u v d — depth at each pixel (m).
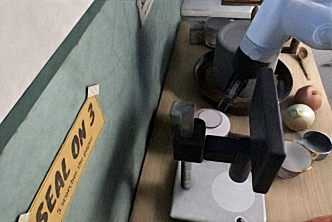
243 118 0.834
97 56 0.383
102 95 0.415
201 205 0.629
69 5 0.297
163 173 0.717
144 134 0.740
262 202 0.628
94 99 0.383
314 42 0.467
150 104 0.781
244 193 0.644
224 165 0.698
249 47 0.523
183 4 1.262
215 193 0.647
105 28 0.401
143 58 0.647
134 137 0.635
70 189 0.336
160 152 0.763
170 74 0.995
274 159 0.366
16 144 0.233
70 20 0.303
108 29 0.413
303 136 0.755
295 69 0.982
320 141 0.758
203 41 1.102
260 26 0.494
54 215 0.304
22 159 0.243
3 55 0.210
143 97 0.686
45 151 0.278
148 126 0.783
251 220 0.601
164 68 0.963
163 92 0.931
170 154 0.757
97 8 0.367
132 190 0.665
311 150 0.703
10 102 0.222
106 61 0.418
